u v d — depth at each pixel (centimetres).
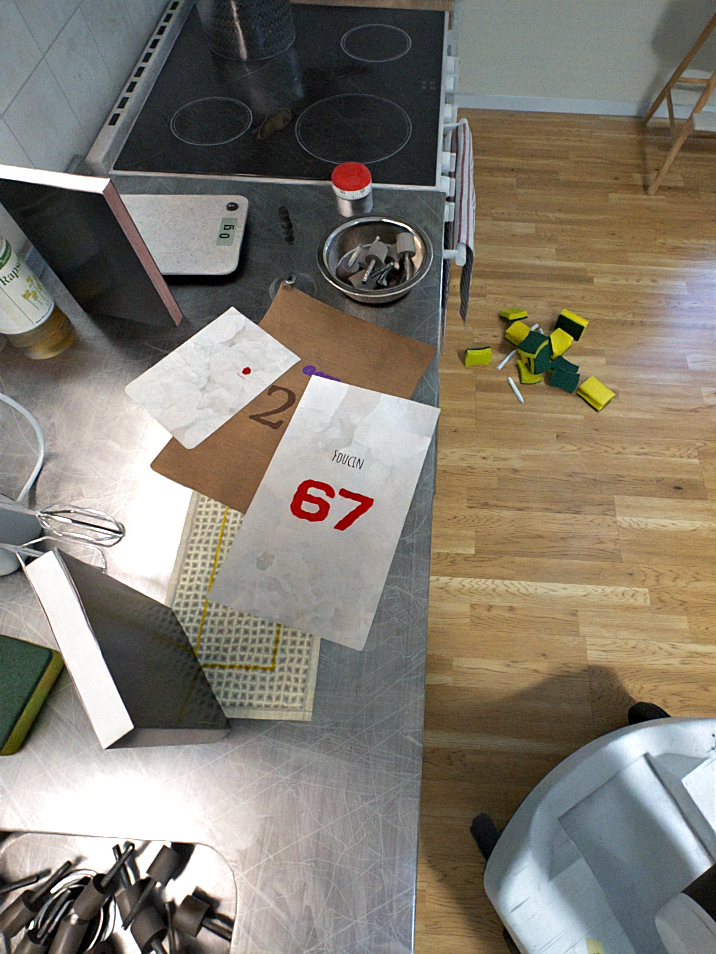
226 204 83.9
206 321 75.2
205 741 47.8
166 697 40.7
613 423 173.9
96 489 63.2
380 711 52.7
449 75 116.7
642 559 153.0
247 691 53.1
